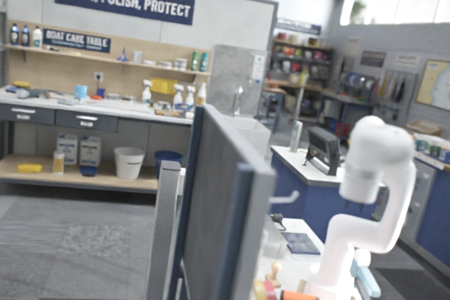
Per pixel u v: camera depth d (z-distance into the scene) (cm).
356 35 932.3
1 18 378.2
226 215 83.4
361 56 902.3
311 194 234.8
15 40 372.9
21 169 363.1
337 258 114.1
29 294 242.8
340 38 1005.4
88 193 398.5
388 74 786.2
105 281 266.6
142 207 386.6
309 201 235.9
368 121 98.5
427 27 703.4
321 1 1032.6
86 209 364.0
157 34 406.8
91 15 391.0
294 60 1045.4
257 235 68.9
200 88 427.2
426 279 337.0
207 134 113.1
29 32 376.3
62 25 389.1
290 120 1023.2
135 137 433.3
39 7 381.1
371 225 111.5
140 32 403.4
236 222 69.1
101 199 389.7
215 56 421.9
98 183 370.8
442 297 313.3
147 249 313.9
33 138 414.9
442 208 339.7
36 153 420.1
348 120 928.9
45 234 311.8
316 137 254.2
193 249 116.3
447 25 658.5
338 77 914.1
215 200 94.8
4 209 340.2
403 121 733.9
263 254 147.8
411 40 742.2
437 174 349.0
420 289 319.8
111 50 400.6
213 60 422.7
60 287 253.6
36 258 279.5
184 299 175.7
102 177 385.4
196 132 123.3
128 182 383.4
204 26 412.6
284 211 264.3
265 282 108.4
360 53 907.6
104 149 431.1
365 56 885.4
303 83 1005.1
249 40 424.8
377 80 786.9
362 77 836.6
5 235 301.6
